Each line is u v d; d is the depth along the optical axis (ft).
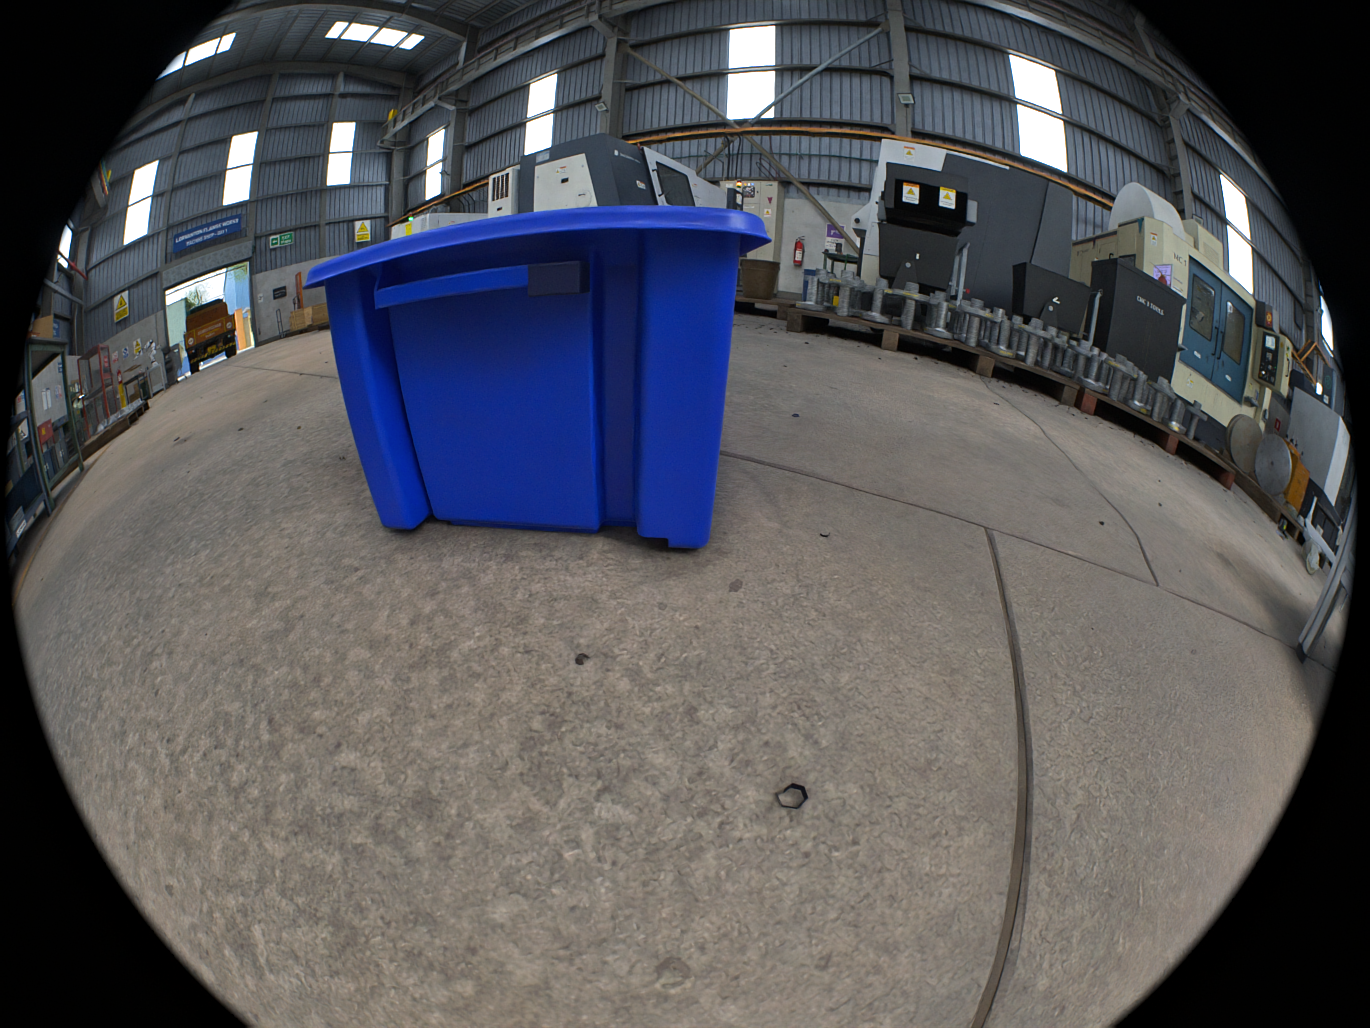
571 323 0.815
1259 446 2.536
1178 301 3.588
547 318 0.808
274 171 18.346
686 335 0.770
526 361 0.858
